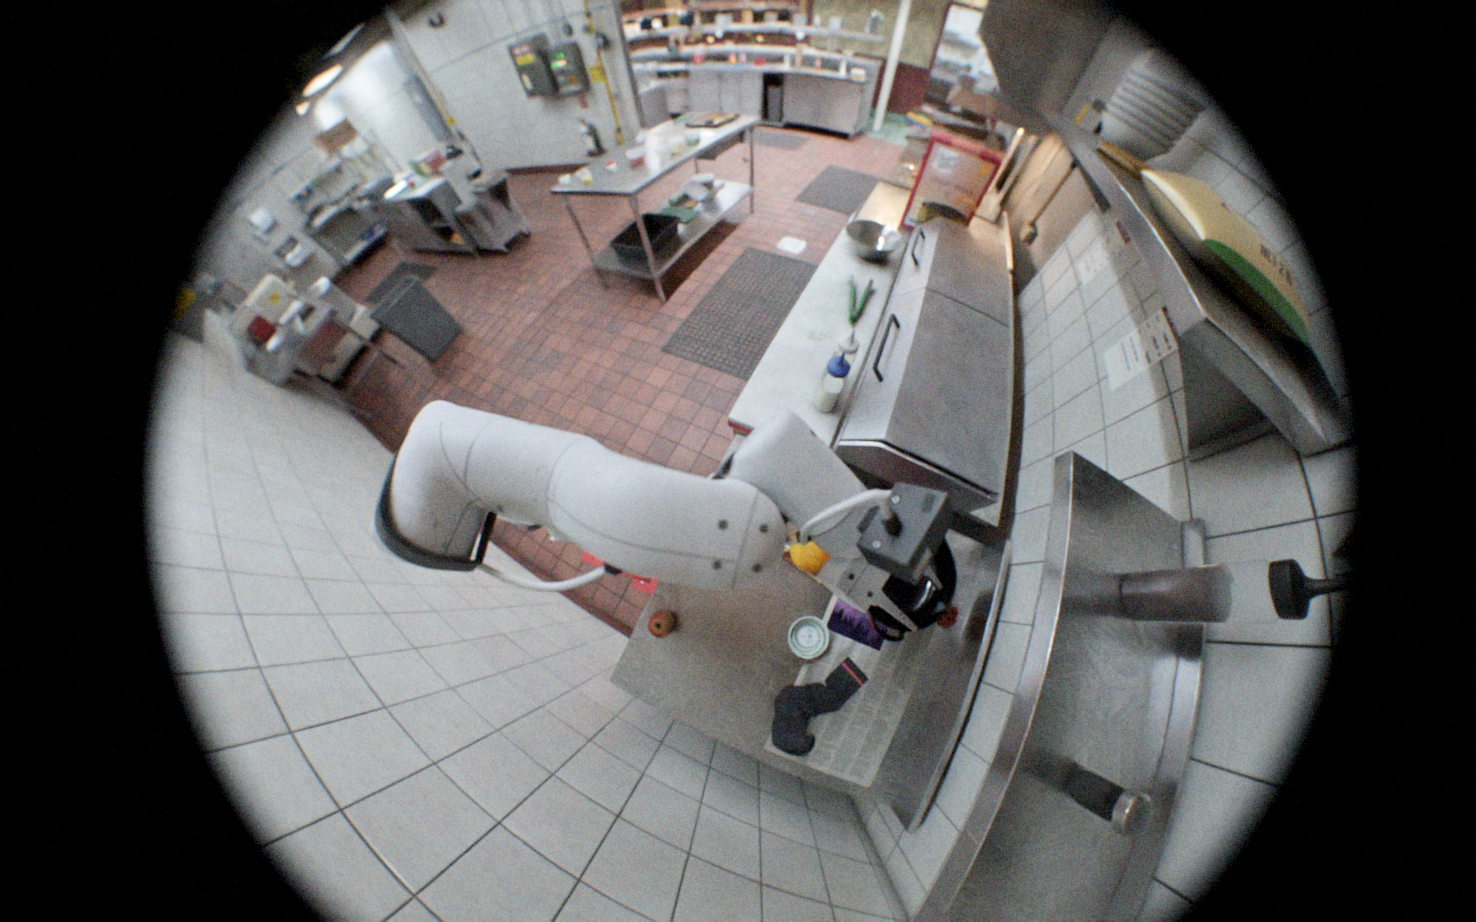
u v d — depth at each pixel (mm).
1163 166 328
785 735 578
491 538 1532
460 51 1661
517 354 2086
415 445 173
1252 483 192
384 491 155
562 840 317
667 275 2316
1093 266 589
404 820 206
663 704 612
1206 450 262
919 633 655
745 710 609
